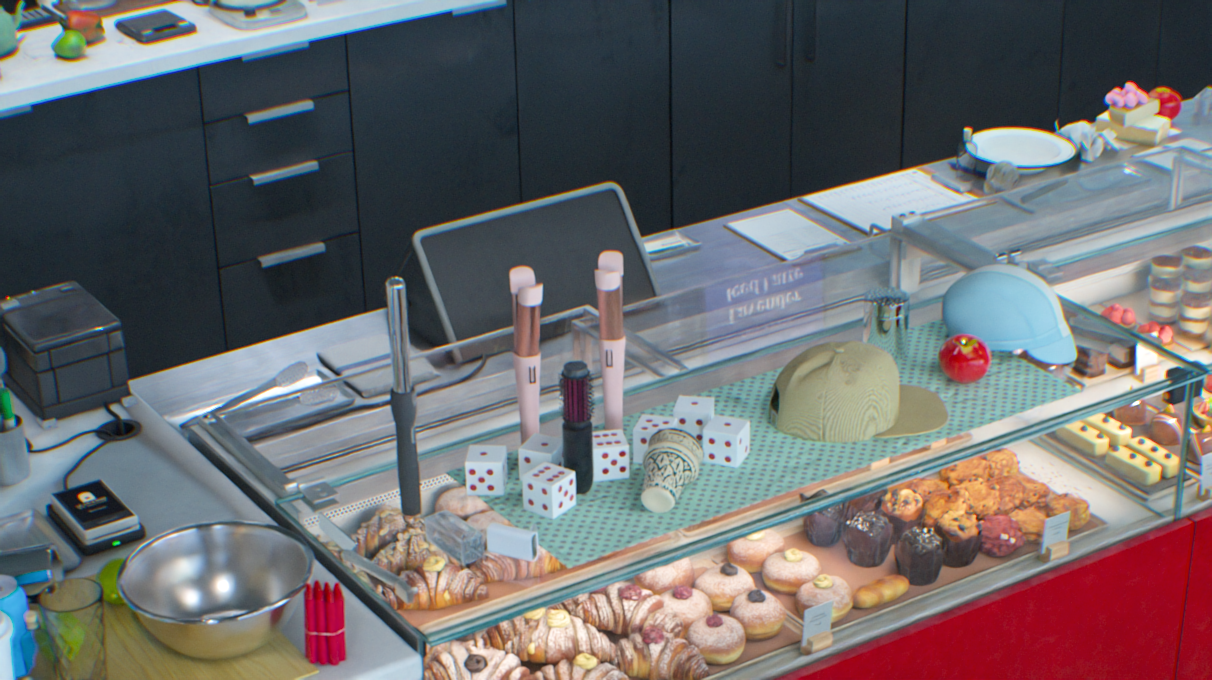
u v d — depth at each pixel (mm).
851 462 3219
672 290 3943
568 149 5466
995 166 4278
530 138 5390
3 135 4647
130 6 5022
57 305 3437
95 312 3411
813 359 3281
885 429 3283
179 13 4997
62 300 3452
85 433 3360
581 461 3119
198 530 2923
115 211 4875
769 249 4083
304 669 2815
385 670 2822
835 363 3266
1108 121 4562
